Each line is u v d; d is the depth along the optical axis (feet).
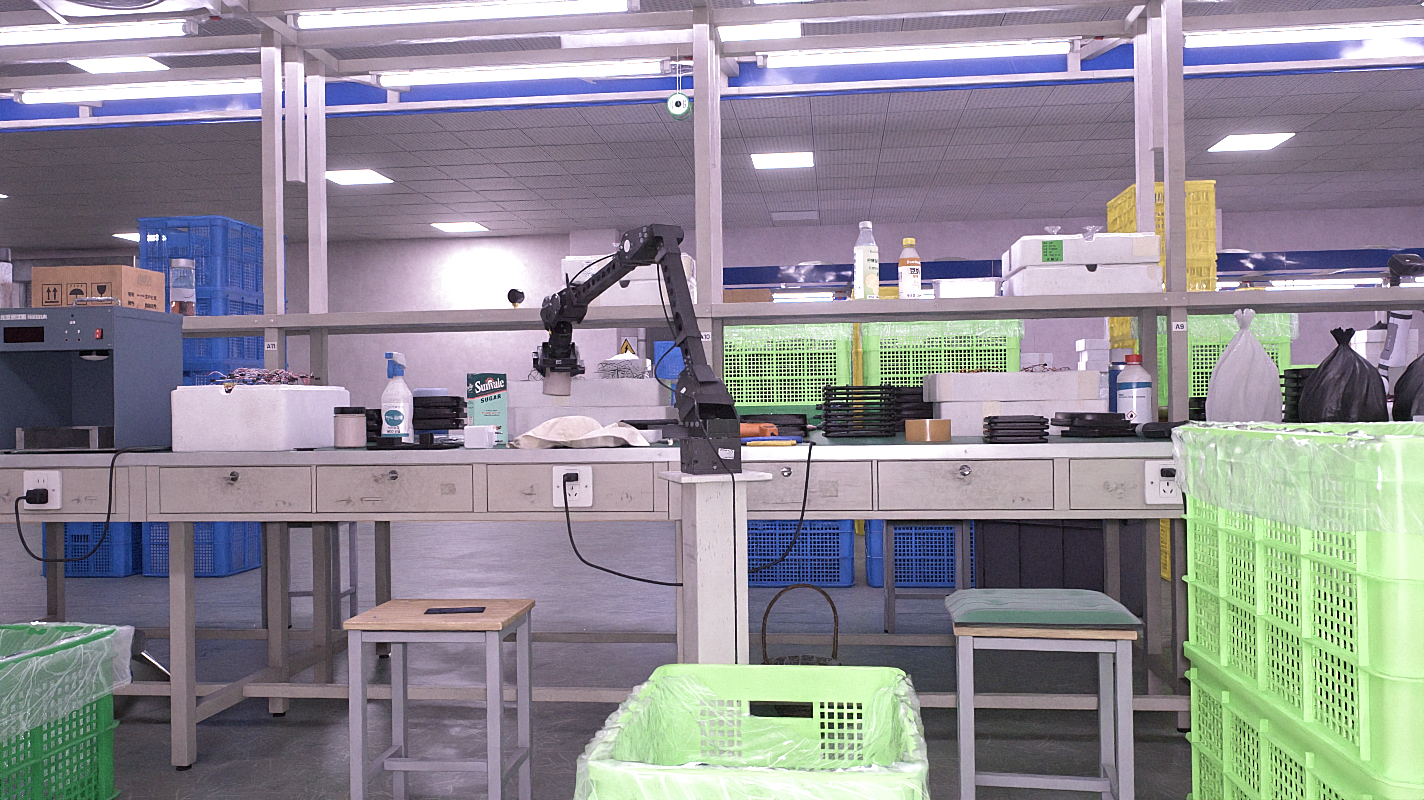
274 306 9.787
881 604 14.887
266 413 8.002
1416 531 3.982
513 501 7.534
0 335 8.154
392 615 6.718
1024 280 9.068
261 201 38.931
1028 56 12.189
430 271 47.704
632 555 20.217
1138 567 13.746
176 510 7.802
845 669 5.888
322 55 10.726
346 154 32.030
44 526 18.481
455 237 47.587
